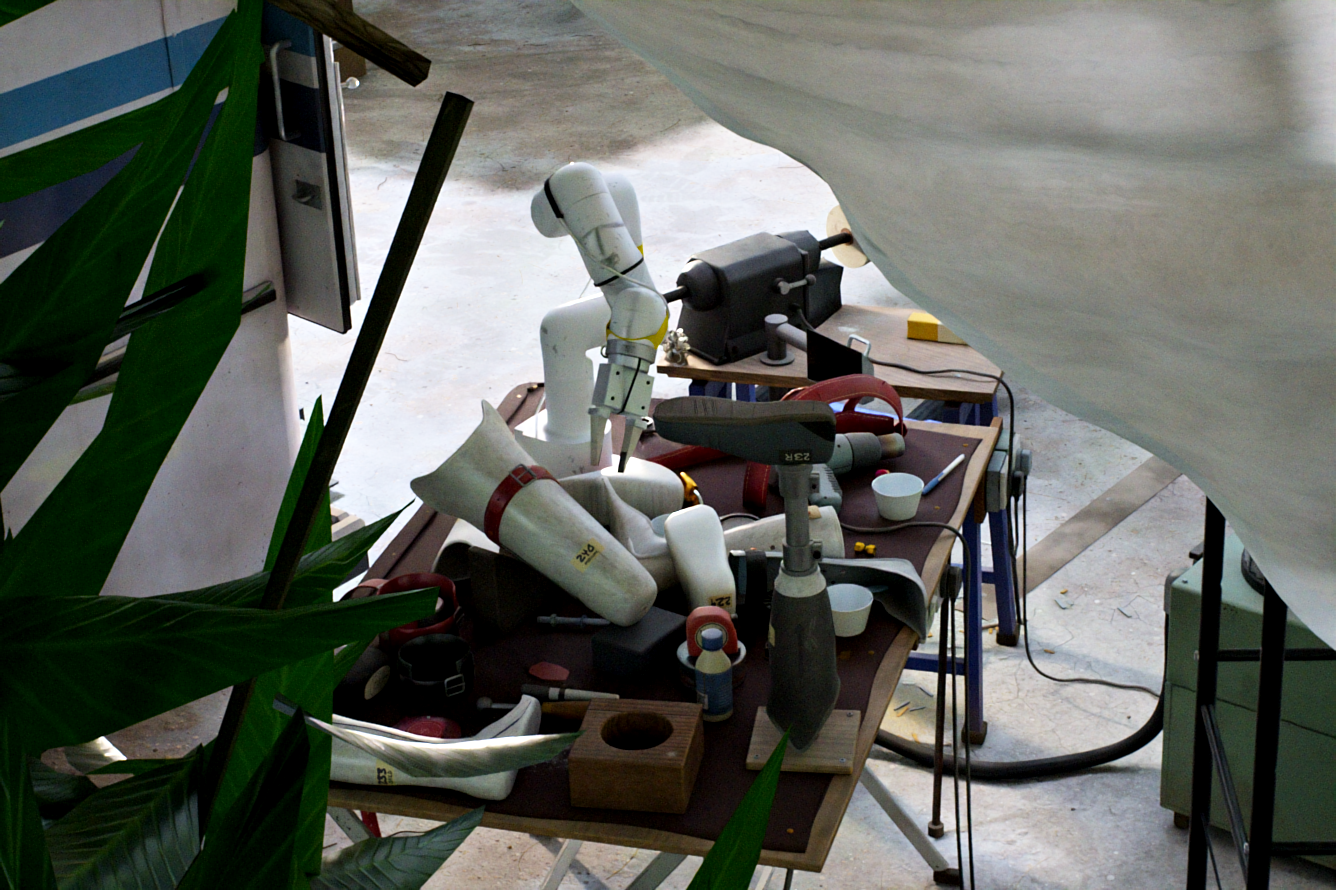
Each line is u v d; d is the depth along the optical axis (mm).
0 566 659
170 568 4570
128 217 608
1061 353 2019
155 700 530
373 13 9614
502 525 3698
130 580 4501
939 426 4343
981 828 4801
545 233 4043
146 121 1088
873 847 4761
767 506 4109
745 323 4803
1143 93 2635
